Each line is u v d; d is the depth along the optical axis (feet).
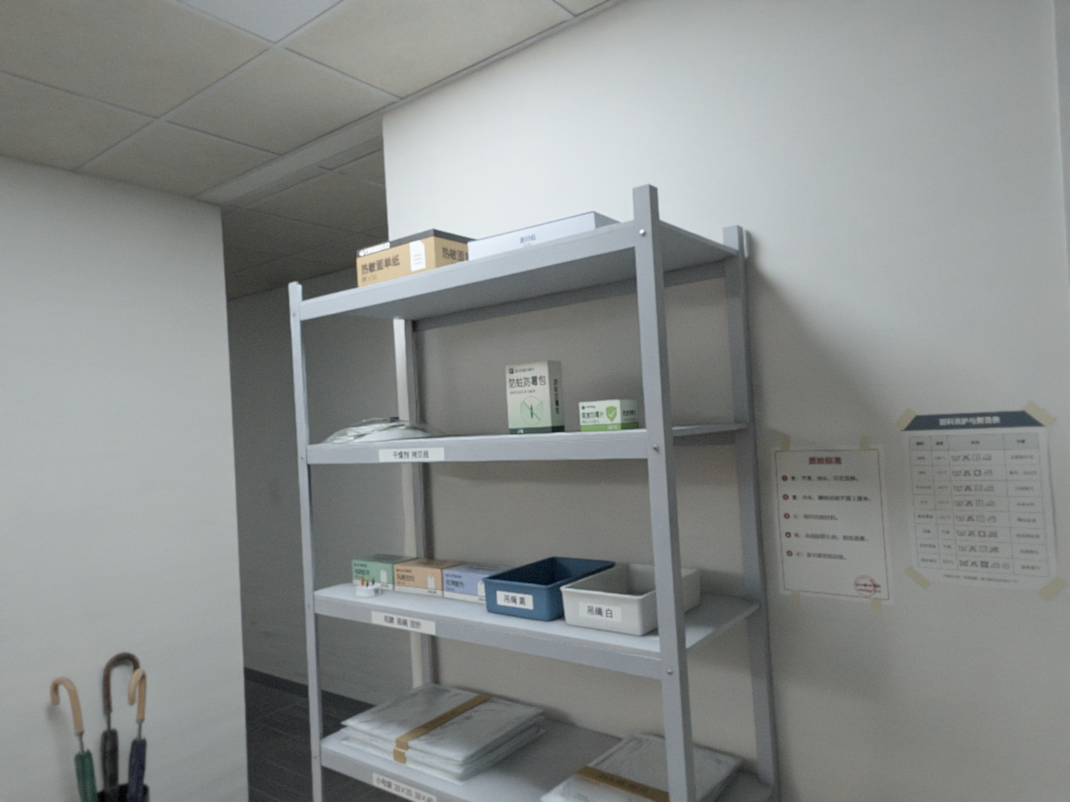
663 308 3.862
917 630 4.273
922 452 4.231
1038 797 3.945
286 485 14.982
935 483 4.191
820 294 4.564
